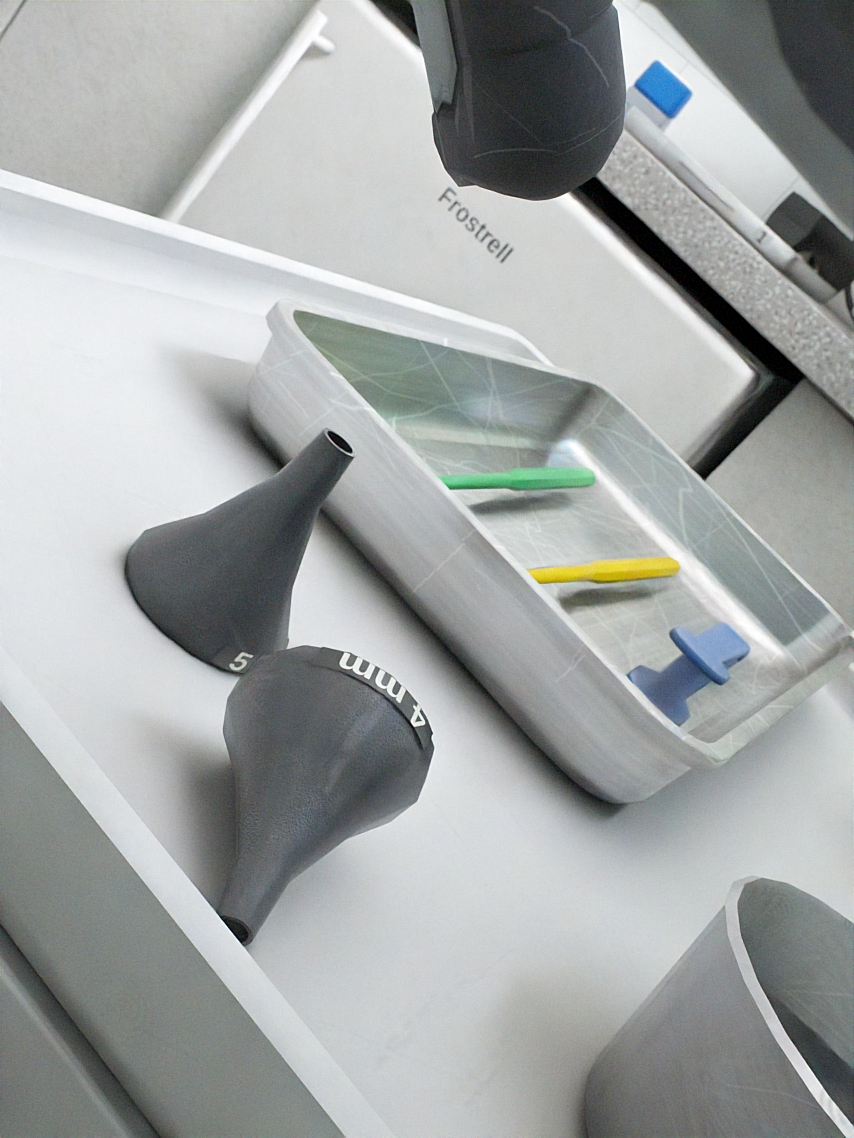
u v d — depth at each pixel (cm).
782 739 41.2
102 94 141.5
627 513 49.3
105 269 31.4
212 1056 14.6
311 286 39.5
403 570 28.3
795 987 21.5
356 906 19.4
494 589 27.4
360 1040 17.2
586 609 37.1
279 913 18.0
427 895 20.9
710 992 17.9
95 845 15.0
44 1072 15.4
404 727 18.2
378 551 28.6
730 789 34.4
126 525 23.2
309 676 18.1
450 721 26.1
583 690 26.8
